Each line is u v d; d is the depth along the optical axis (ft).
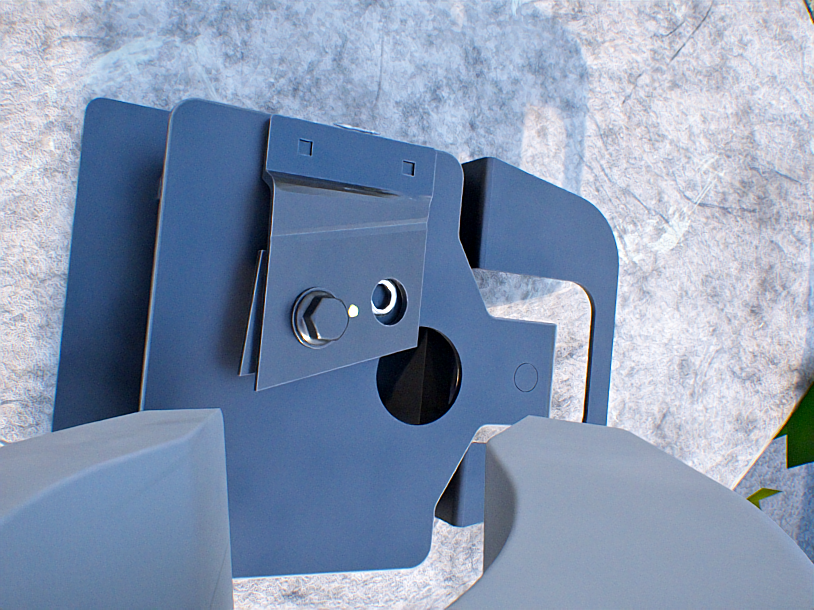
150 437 0.303
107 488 0.261
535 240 1.046
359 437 0.885
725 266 1.400
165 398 0.789
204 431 0.339
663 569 0.185
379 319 0.896
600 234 1.097
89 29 0.922
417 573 1.119
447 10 1.139
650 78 1.317
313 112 1.047
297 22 1.038
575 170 1.244
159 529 0.290
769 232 1.454
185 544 0.308
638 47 1.305
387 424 0.901
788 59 1.476
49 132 0.903
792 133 1.482
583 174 1.251
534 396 0.994
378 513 0.896
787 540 0.207
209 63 0.986
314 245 0.806
